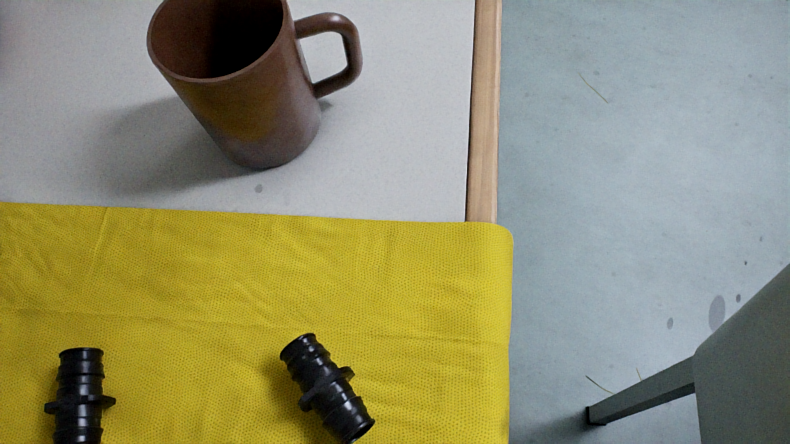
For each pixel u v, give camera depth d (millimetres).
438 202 367
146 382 339
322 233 365
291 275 356
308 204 376
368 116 399
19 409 339
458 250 349
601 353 1190
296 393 327
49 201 399
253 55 392
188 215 381
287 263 359
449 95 399
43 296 369
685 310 1206
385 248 357
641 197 1318
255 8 354
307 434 316
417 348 329
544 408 1159
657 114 1400
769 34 1457
